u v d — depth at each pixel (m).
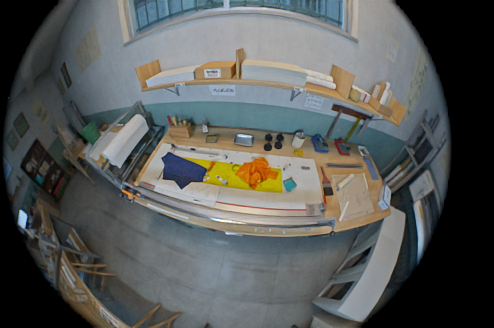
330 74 0.578
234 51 0.657
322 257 0.817
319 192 0.628
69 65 0.590
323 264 0.747
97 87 0.958
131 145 0.895
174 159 0.869
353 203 0.529
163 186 0.728
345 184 0.612
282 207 0.604
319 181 0.679
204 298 0.651
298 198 0.626
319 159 0.820
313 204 0.584
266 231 0.539
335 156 0.822
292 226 0.409
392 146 0.686
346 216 0.488
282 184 0.700
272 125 1.036
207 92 0.924
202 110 1.061
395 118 0.375
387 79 0.333
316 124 0.912
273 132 1.049
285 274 0.793
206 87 0.893
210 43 0.634
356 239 0.756
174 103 1.048
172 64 0.771
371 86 0.472
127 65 0.769
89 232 0.927
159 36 0.593
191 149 0.897
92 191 1.481
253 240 1.135
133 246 1.001
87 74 0.790
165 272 0.841
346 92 0.452
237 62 0.507
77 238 0.631
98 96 1.072
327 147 0.854
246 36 0.567
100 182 1.642
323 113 0.820
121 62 0.739
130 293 0.487
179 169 0.810
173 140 1.051
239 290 0.726
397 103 0.321
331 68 0.550
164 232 1.199
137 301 0.428
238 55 0.483
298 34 0.471
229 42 0.615
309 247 0.957
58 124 1.230
